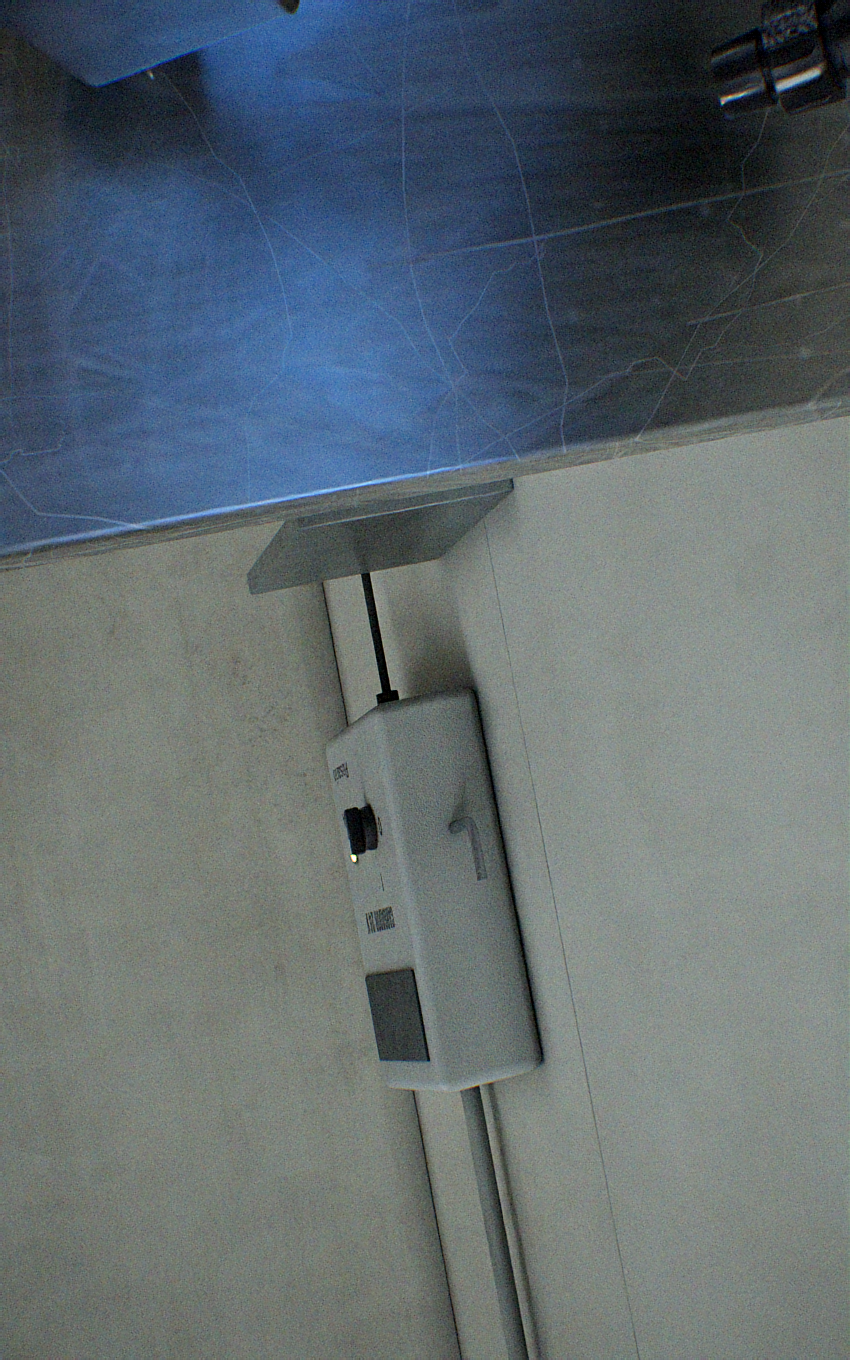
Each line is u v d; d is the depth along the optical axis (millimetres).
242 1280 2595
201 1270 2585
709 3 456
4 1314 2525
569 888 1942
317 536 1911
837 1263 1493
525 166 442
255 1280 2599
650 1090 1815
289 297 426
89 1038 2586
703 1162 1718
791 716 1425
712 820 1587
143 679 2652
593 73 448
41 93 419
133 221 420
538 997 2090
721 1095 1657
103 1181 2570
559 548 1823
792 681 1415
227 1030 2626
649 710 1677
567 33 447
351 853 2165
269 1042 2637
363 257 431
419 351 431
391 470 427
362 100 435
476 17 443
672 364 444
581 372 439
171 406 418
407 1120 2666
